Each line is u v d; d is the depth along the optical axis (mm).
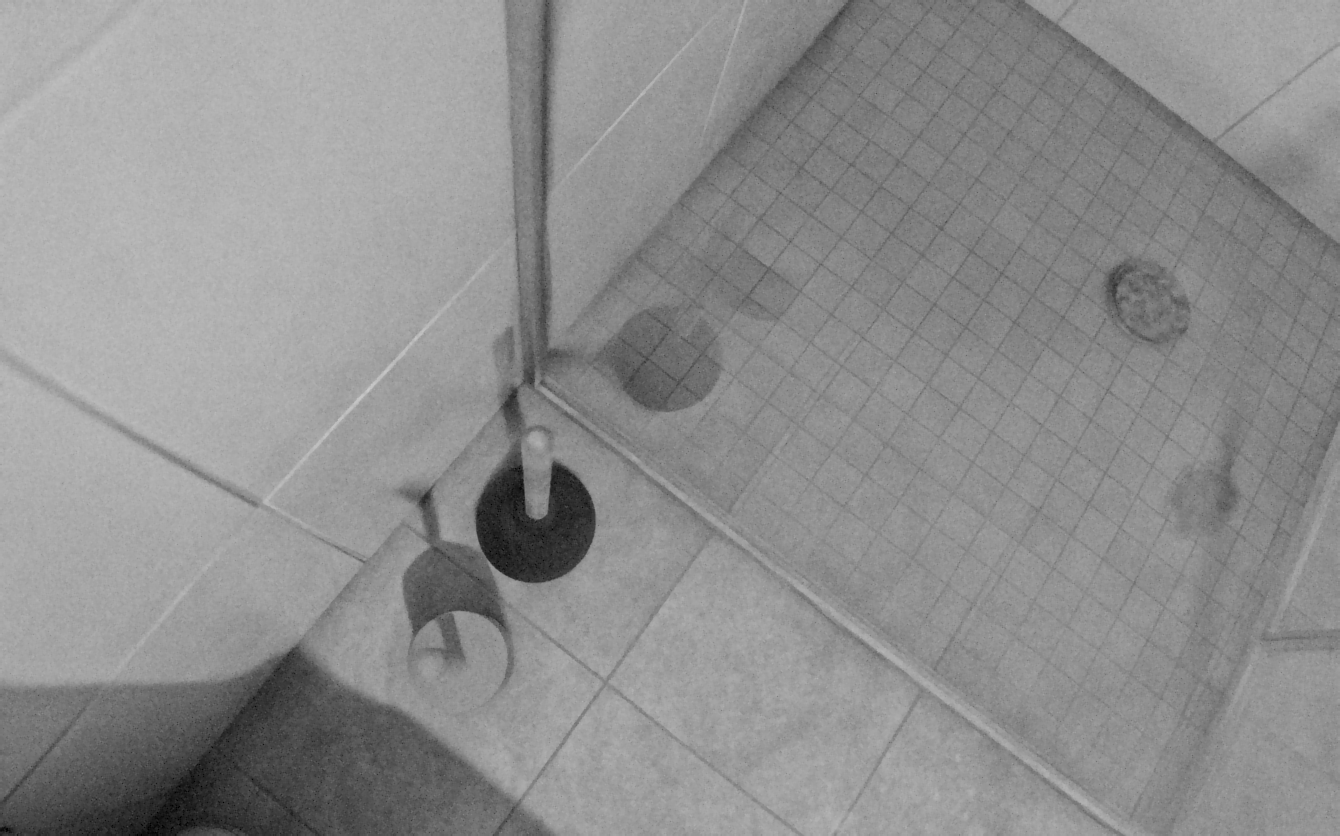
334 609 958
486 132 518
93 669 519
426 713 941
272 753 909
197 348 401
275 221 390
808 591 1011
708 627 1006
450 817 916
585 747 953
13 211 256
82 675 509
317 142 378
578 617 990
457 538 996
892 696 1012
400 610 967
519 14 433
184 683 692
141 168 295
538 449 604
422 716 940
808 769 977
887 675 1018
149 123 285
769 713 989
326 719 926
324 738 920
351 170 417
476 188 559
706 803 953
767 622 1017
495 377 925
